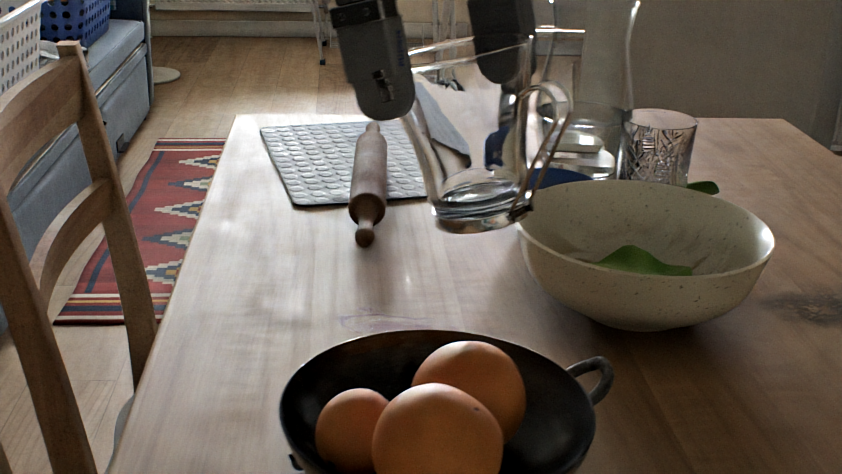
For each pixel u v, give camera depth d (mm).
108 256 2688
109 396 2047
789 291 876
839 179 1171
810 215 1055
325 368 633
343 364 644
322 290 853
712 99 3219
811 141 1315
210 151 3564
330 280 872
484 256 930
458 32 5587
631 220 907
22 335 889
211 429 653
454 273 892
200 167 3397
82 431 950
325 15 5439
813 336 798
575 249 889
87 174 2890
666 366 747
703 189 1110
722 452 644
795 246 973
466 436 500
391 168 1151
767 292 873
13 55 2372
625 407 692
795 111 3071
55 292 2487
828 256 952
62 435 935
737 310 838
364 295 846
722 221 862
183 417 665
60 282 2542
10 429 1923
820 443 655
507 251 942
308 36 5534
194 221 2940
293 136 1257
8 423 1942
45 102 1072
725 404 699
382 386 650
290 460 566
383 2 471
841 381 732
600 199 905
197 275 873
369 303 832
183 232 2859
